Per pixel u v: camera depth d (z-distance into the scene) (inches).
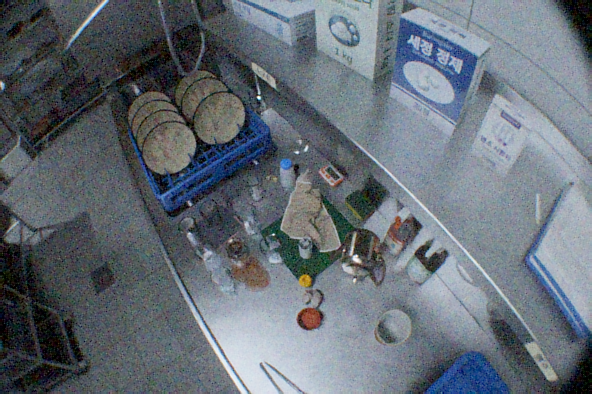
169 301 72.01
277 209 43.07
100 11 36.45
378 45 15.53
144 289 74.23
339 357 31.93
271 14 20.09
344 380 30.39
